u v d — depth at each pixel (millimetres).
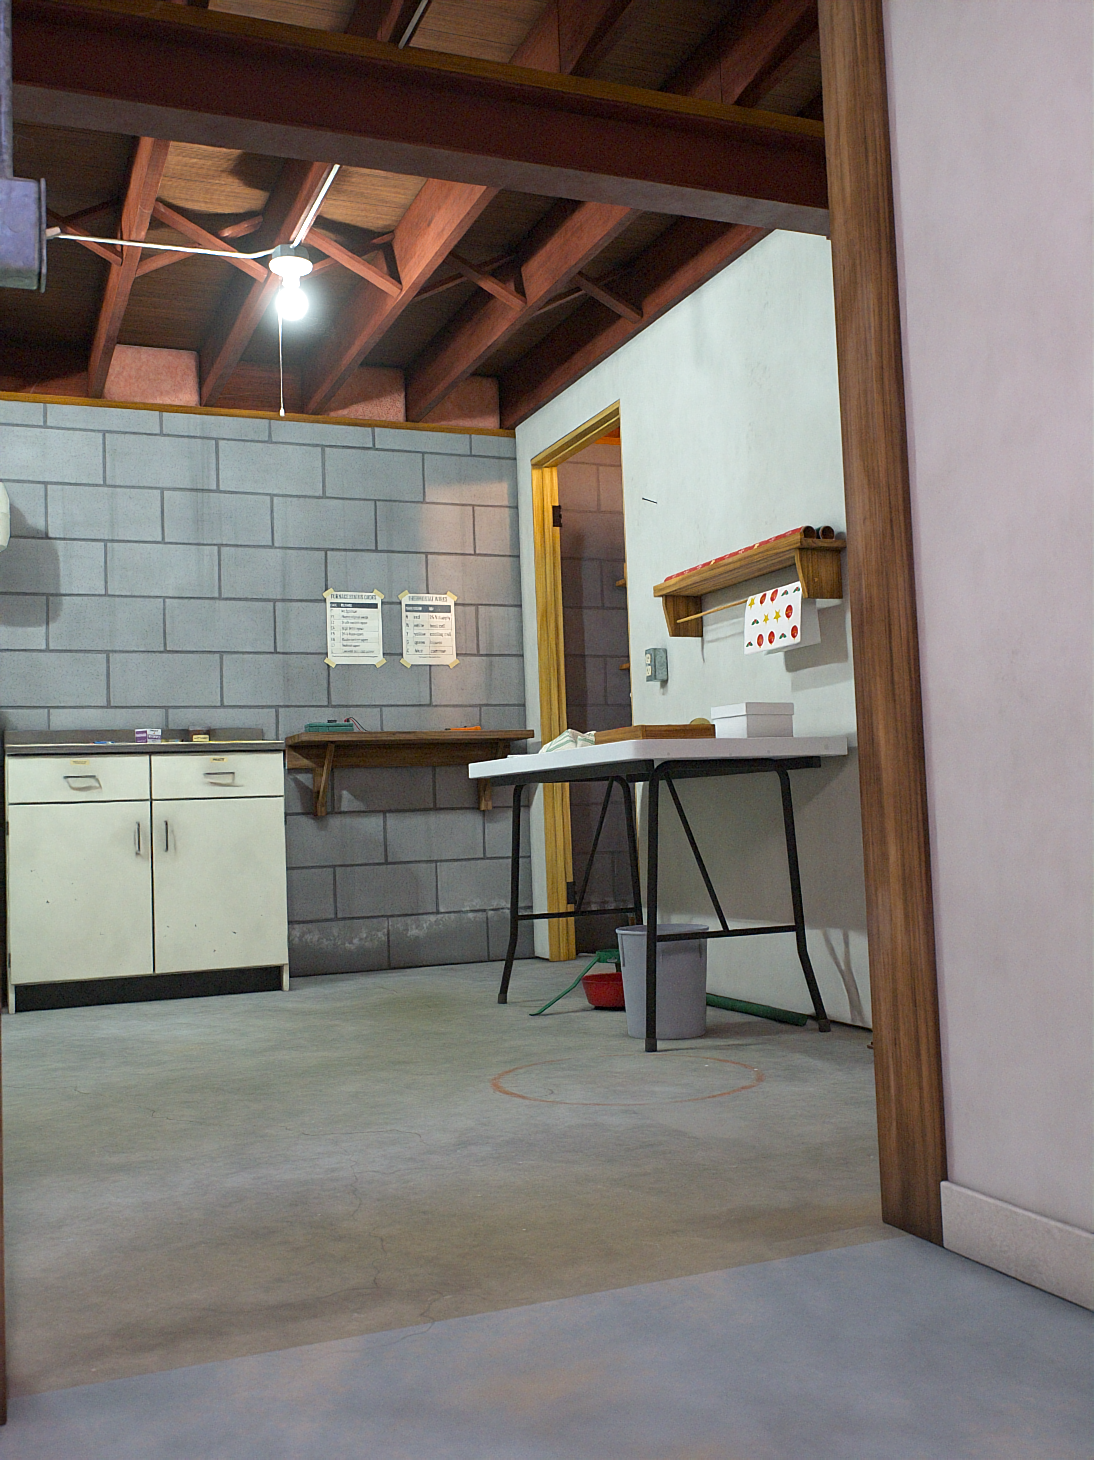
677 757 3269
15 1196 2183
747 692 3973
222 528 5181
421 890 5367
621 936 3515
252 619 5198
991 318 1680
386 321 4400
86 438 5020
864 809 1911
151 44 2699
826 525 3526
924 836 1796
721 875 4122
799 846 3727
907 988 1826
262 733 5180
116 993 4581
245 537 5211
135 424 5089
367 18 2988
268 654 5213
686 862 4326
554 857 5412
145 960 4552
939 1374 1375
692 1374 1399
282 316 4962
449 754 5429
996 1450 1210
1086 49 1531
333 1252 1840
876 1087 1891
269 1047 3558
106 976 4503
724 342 4076
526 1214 1983
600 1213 1974
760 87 3051
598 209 3833
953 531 1749
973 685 1717
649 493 4541
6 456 4910
